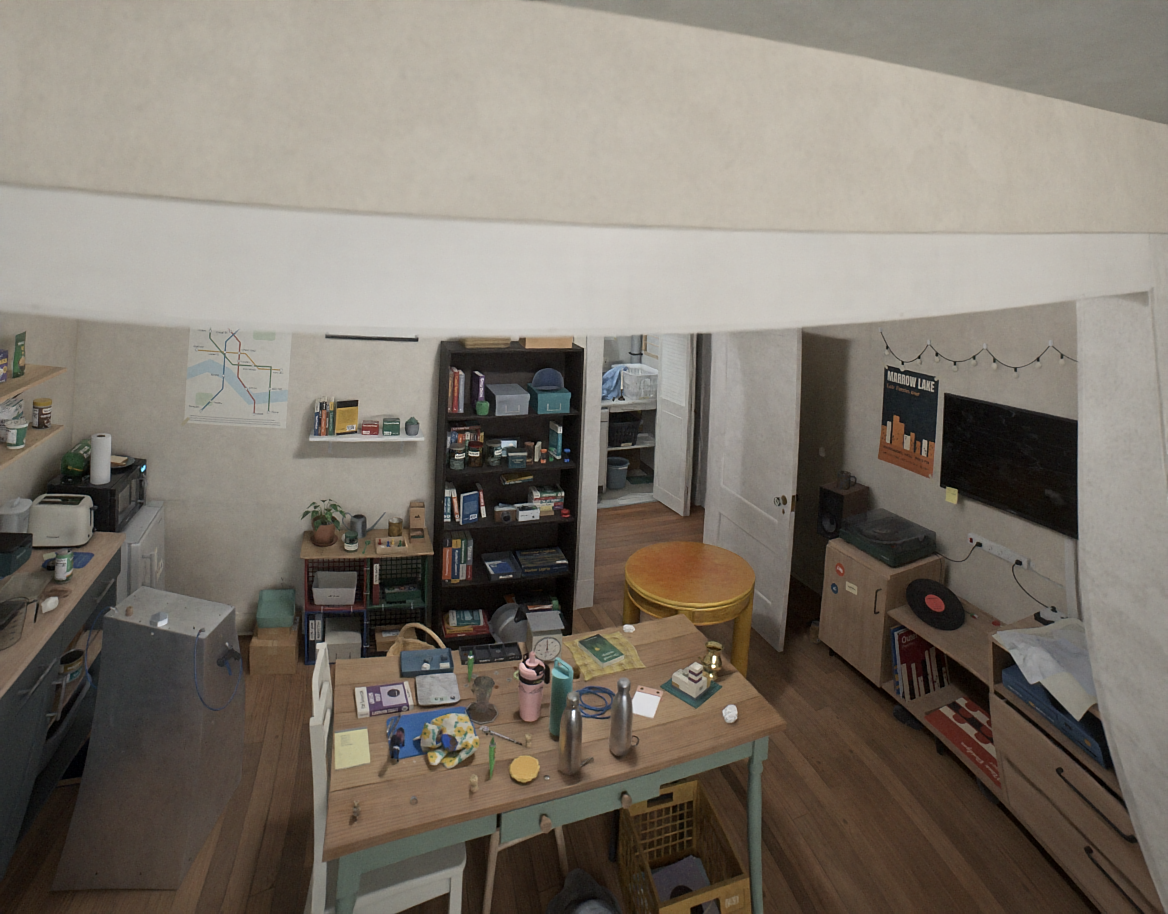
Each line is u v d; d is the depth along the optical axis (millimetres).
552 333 623
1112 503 980
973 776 2094
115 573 2272
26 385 2100
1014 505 2375
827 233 738
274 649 2636
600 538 4496
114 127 536
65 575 1942
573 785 1442
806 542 3776
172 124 554
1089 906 1807
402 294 580
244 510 3073
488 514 3308
